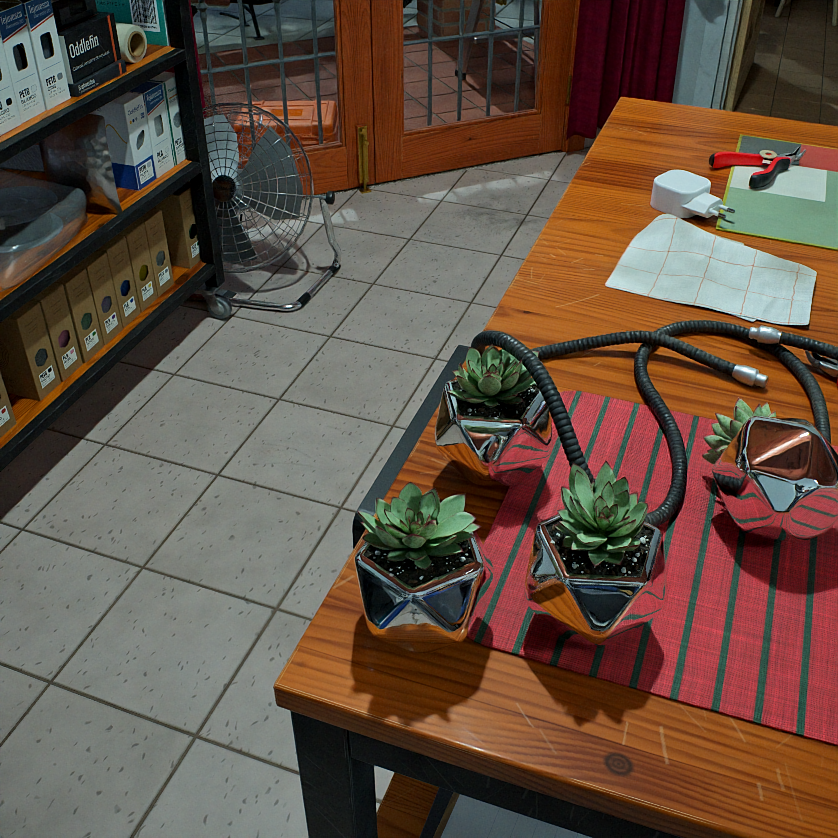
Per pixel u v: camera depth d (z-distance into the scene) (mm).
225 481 2098
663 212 1091
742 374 815
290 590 1848
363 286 2769
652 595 559
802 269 959
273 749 1570
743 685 573
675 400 805
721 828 503
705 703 563
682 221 1016
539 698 569
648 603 562
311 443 2203
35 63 1805
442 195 3258
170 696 1651
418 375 2417
